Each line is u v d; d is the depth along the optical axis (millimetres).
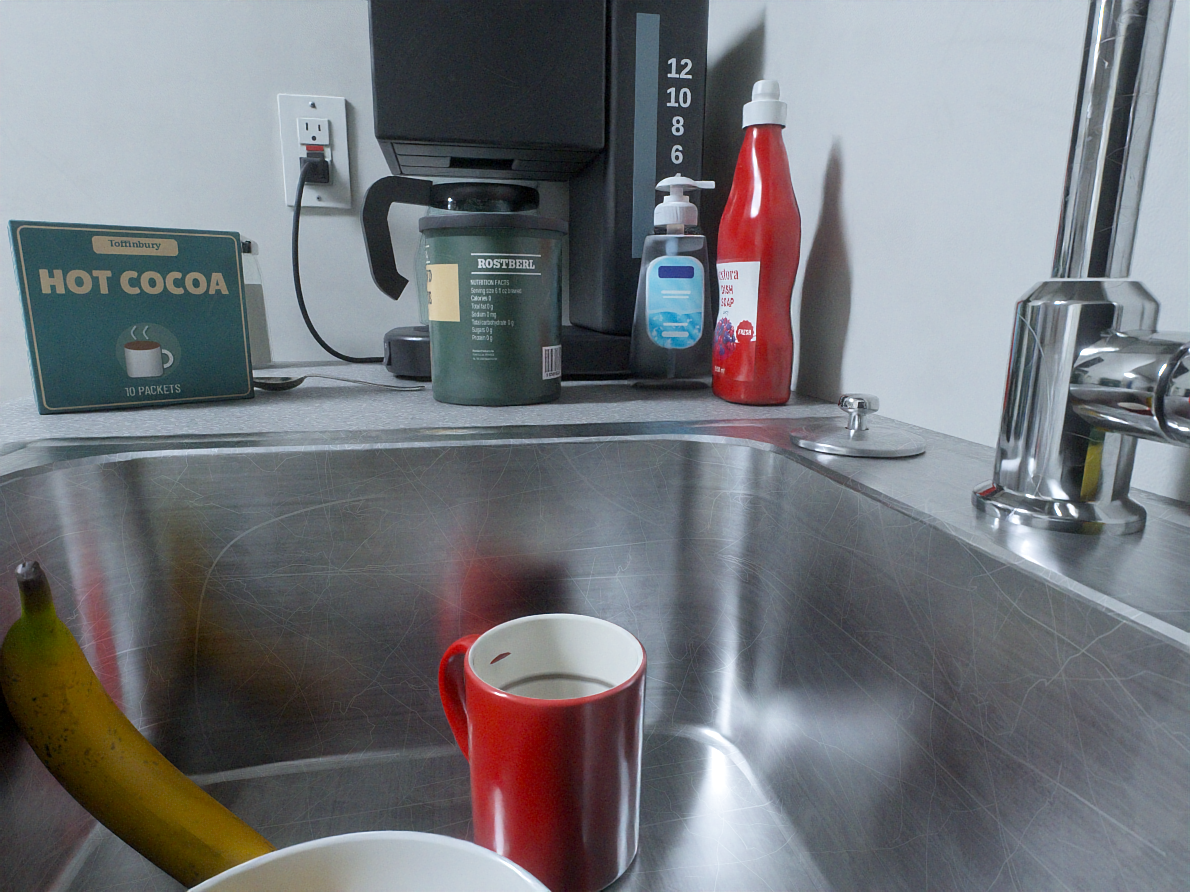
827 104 544
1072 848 196
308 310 827
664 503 408
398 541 382
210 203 785
